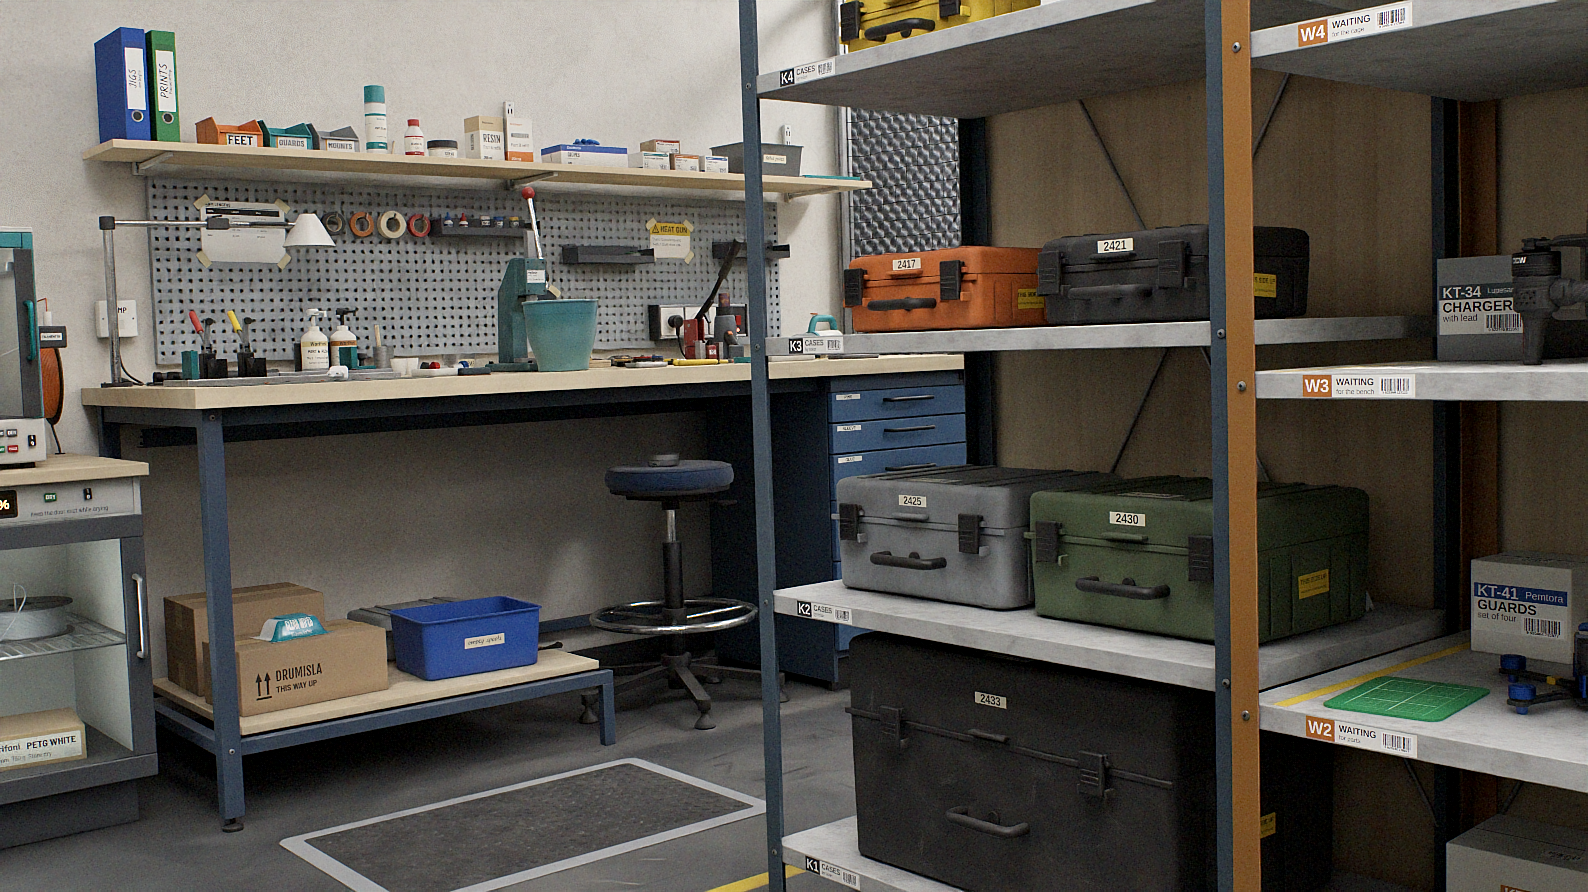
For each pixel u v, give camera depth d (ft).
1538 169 6.691
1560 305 5.348
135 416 10.998
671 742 12.013
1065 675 6.914
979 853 7.371
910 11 7.663
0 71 11.284
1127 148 8.387
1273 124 7.684
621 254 14.740
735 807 10.216
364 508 13.231
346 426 12.684
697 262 15.332
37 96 11.452
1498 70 5.978
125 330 11.791
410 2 13.364
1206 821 6.646
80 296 11.693
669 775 11.035
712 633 15.686
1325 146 7.472
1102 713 6.734
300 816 10.373
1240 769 5.782
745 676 13.238
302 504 12.873
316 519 12.956
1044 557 7.082
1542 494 6.773
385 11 13.217
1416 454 7.217
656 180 14.430
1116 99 8.422
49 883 9.170
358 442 13.178
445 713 11.063
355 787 11.034
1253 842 5.758
